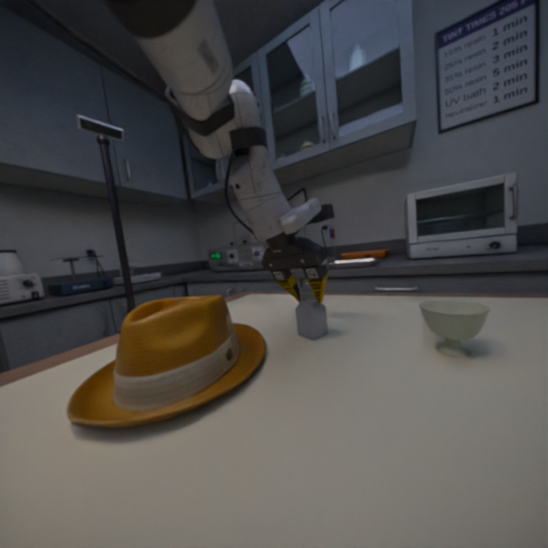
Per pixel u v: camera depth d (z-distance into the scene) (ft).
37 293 2.883
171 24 0.467
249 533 0.422
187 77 0.593
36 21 3.784
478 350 0.983
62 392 1.007
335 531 0.412
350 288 2.776
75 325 3.014
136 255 5.359
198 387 0.876
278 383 0.897
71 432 0.745
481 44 3.245
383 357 1.010
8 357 2.486
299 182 5.066
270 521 0.438
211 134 0.864
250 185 0.954
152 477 0.555
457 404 0.685
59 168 3.442
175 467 0.576
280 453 0.584
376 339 1.205
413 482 0.480
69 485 0.558
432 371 0.866
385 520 0.420
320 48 3.494
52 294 3.309
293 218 0.892
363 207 4.418
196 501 0.489
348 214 4.589
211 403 0.817
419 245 2.832
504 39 3.121
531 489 0.444
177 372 0.844
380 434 0.608
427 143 3.748
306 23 3.554
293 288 1.334
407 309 1.659
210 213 6.729
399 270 2.399
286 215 1.003
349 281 2.770
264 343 1.203
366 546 0.387
